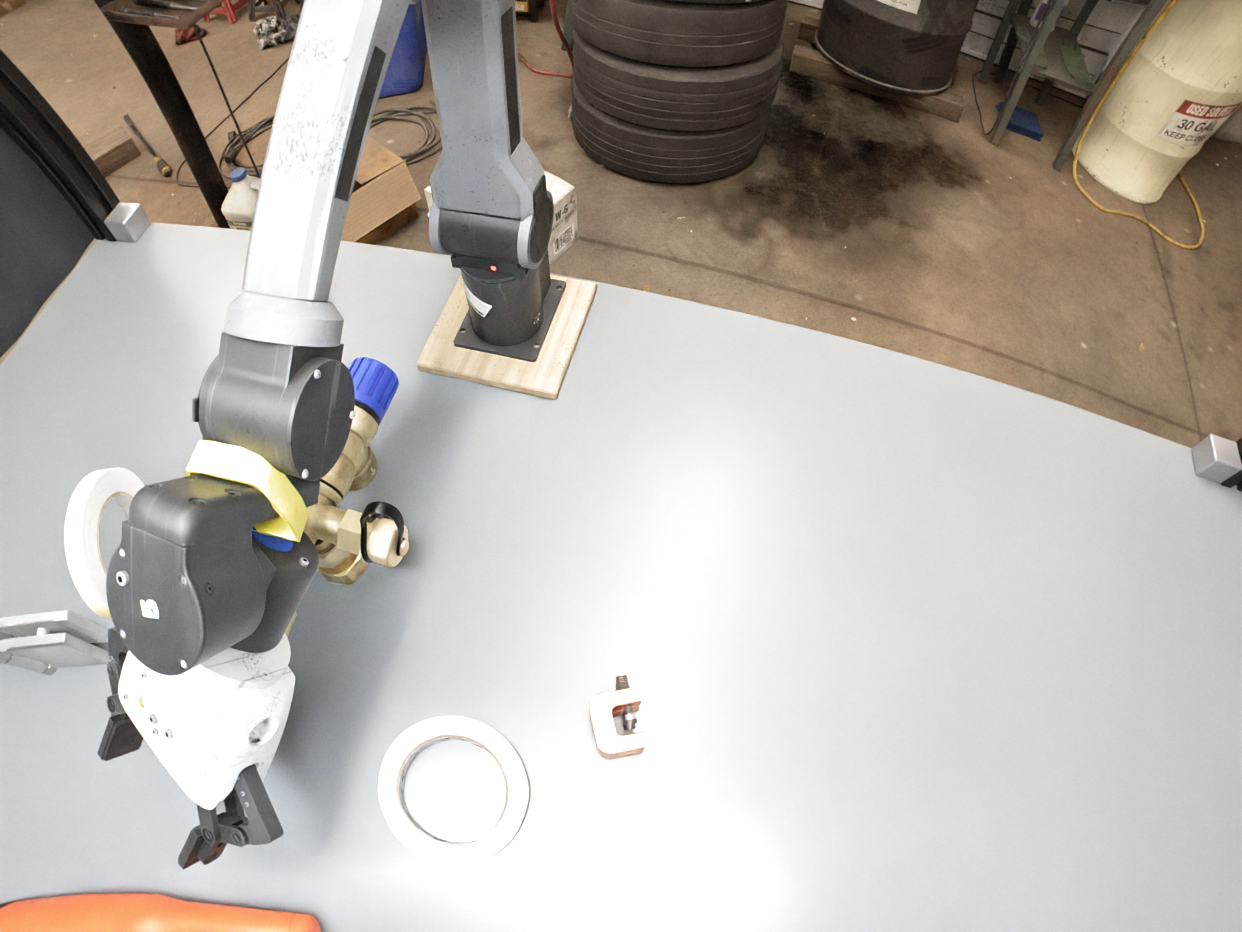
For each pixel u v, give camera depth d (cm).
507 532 55.7
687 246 193.1
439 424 60.0
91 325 65.0
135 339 64.0
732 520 56.8
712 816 46.3
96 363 62.6
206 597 24.0
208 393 27.9
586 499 57.2
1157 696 49.7
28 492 55.3
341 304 65.9
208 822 32.2
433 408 60.7
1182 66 181.4
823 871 44.4
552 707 49.6
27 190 60.9
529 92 228.1
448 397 61.2
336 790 45.9
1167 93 188.3
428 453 58.7
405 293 66.6
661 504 57.2
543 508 56.8
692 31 156.4
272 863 42.8
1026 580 54.9
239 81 239.9
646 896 43.5
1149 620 53.1
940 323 184.8
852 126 226.6
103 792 43.7
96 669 48.2
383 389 50.1
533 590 53.6
